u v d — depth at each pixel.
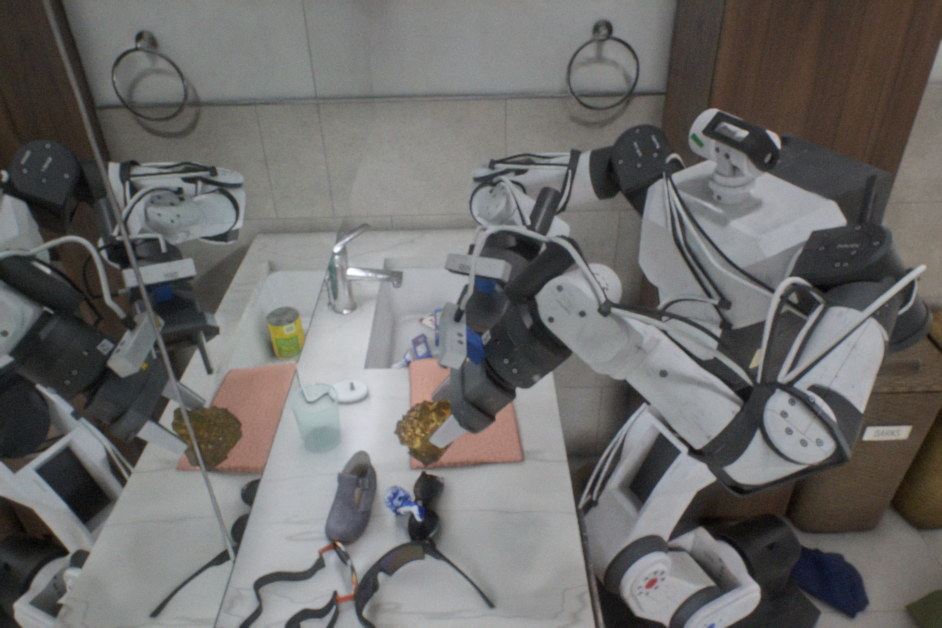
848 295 0.833
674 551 1.623
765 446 0.722
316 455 1.190
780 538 1.646
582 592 0.965
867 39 1.303
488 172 1.276
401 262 1.757
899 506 2.120
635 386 0.777
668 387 0.750
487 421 0.846
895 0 1.266
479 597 0.962
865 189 0.947
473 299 1.014
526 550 1.024
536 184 1.276
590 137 1.742
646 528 1.299
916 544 2.042
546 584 0.976
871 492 1.969
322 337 1.473
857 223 0.981
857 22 1.286
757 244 0.938
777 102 1.366
